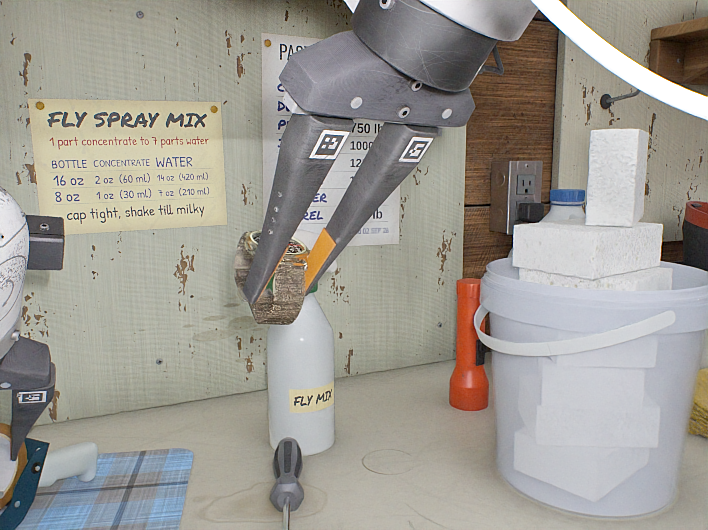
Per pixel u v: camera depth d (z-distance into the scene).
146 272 0.757
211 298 0.796
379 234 0.882
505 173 0.939
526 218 0.924
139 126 0.729
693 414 0.704
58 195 0.704
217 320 0.803
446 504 0.563
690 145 1.119
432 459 0.648
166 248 0.763
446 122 0.324
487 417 0.754
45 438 0.701
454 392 0.780
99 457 0.652
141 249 0.751
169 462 0.640
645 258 0.566
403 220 0.896
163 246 0.761
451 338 0.962
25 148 0.684
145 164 0.738
